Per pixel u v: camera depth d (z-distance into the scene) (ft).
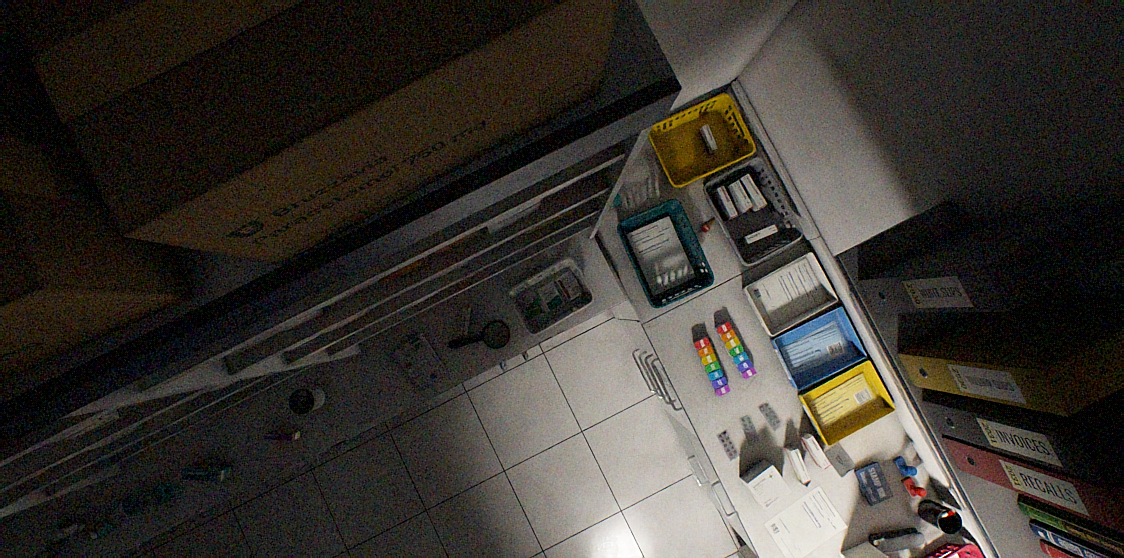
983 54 3.011
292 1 1.145
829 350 5.629
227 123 1.128
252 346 3.225
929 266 3.101
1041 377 2.573
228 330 1.970
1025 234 2.793
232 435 5.424
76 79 1.132
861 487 5.498
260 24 1.145
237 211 1.267
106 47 1.137
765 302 5.669
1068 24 2.558
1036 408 2.690
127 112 1.130
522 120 1.662
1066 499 2.788
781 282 5.681
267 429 5.429
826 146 4.729
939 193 3.769
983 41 2.977
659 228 5.723
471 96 1.330
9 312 1.272
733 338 5.578
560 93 1.611
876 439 5.582
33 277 1.234
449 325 5.508
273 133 1.126
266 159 1.123
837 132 4.501
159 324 1.753
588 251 5.565
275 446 5.416
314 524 8.377
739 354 5.566
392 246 1.958
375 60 1.138
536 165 1.854
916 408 3.635
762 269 5.716
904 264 3.458
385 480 8.428
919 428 5.333
